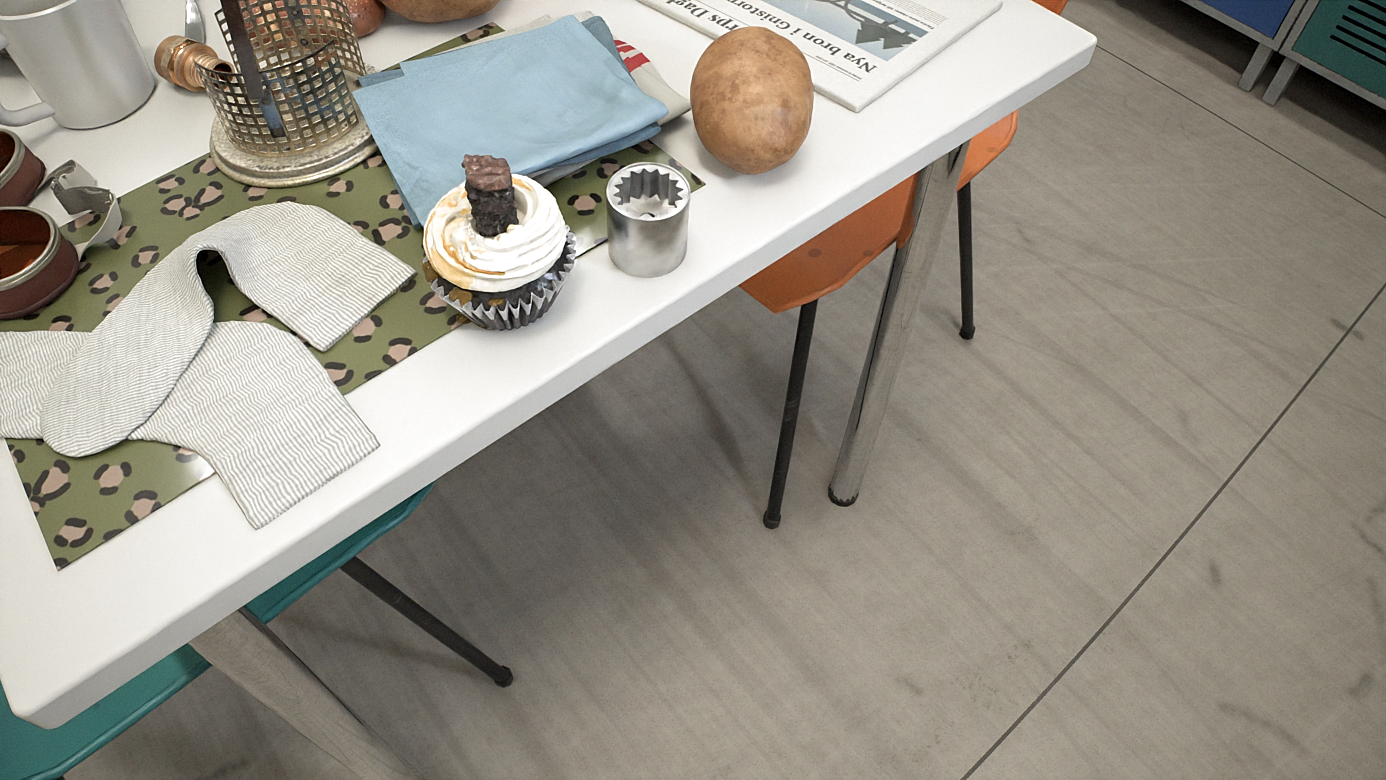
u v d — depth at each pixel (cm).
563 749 104.3
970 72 62.7
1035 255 153.5
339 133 55.1
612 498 124.6
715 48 54.0
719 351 139.9
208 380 45.1
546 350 47.2
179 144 57.4
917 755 104.1
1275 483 126.6
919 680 109.7
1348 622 113.5
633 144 54.1
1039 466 128.2
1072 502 124.7
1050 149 170.9
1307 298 149.1
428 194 52.1
